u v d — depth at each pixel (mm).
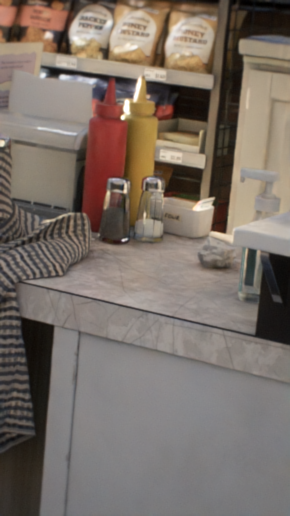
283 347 1601
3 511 2014
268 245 1502
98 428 1756
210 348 1649
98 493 1772
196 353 1660
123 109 2080
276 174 1744
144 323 1690
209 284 1843
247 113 3322
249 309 1731
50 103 2190
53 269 1806
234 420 1656
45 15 3734
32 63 2312
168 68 3481
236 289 1829
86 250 1924
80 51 3659
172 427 1701
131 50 3524
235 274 1914
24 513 1996
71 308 1740
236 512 1675
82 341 1747
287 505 1639
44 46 3731
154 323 1683
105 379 1739
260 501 1656
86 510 1786
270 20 3905
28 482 1983
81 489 1784
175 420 1697
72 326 1743
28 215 2010
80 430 1770
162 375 1696
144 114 2147
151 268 1904
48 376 1936
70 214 1918
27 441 1972
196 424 1683
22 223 1984
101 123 2065
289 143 3281
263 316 1602
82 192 2146
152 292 1773
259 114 3307
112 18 3637
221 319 1672
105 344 1731
